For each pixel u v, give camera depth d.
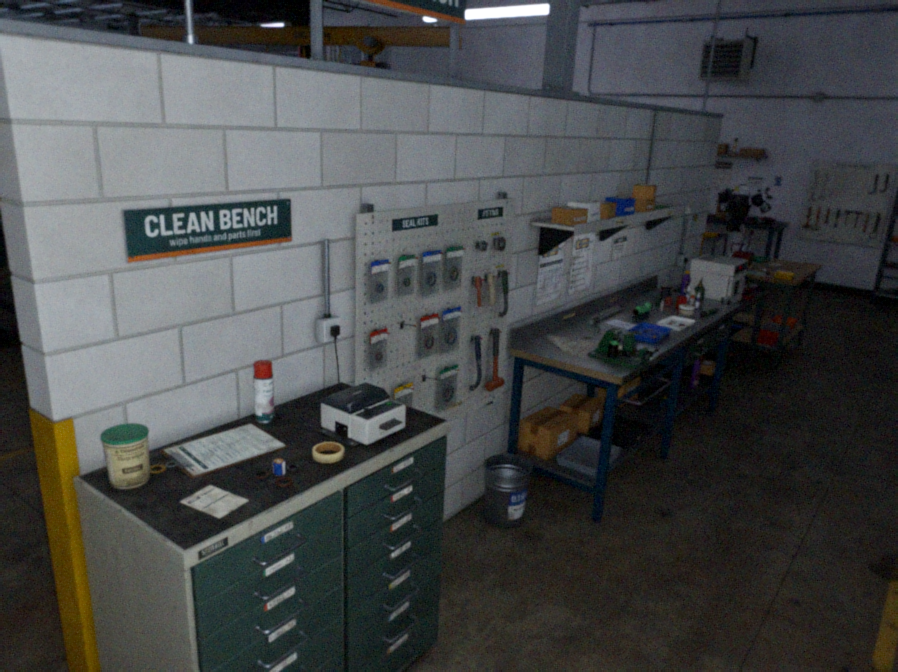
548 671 2.689
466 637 2.848
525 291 3.822
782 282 6.034
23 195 1.711
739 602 3.140
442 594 3.101
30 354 1.893
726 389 5.783
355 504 2.086
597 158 4.170
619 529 3.673
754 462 4.504
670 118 4.952
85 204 1.834
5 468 3.997
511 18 11.864
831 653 2.854
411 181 2.866
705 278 5.210
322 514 1.975
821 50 9.259
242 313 2.323
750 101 9.922
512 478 3.528
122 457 1.848
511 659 2.741
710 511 3.891
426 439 2.325
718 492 4.103
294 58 2.255
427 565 2.496
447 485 3.611
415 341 3.044
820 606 3.139
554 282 4.061
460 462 3.665
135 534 1.771
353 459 2.106
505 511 3.600
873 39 8.885
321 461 2.076
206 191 2.113
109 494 1.853
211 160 2.103
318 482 1.964
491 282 3.351
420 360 3.105
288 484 1.936
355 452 2.151
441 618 2.950
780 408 5.429
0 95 1.661
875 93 8.995
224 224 2.181
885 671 2.769
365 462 2.100
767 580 3.306
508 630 2.898
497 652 2.774
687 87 10.410
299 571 1.950
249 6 15.948
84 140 1.797
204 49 2.000
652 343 3.957
